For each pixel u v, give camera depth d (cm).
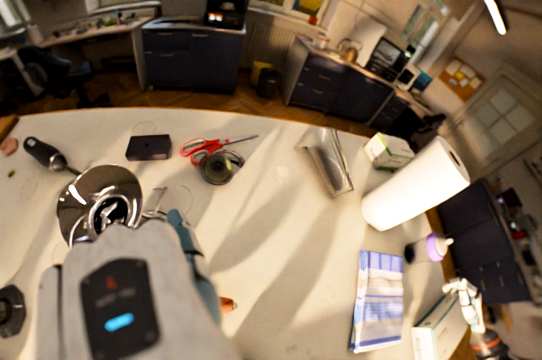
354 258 34.4
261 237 33.2
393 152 47.1
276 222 35.6
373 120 227.9
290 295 28.1
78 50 134.2
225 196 36.3
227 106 188.5
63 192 14.7
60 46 102.5
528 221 60.8
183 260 6.5
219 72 170.7
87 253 5.3
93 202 14.8
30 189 23.5
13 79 90.5
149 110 45.2
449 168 20.0
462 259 124.9
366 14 146.9
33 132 30.9
